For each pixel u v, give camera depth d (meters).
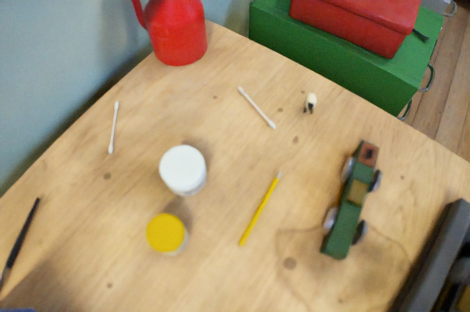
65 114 0.371
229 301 0.254
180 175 0.278
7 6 0.235
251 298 0.256
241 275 0.266
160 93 0.367
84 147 0.327
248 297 0.256
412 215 0.295
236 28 0.653
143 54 0.445
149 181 0.309
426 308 0.223
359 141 0.339
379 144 0.337
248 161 0.323
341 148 0.334
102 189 0.303
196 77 0.380
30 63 0.288
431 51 0.566
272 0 0.625
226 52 0.403
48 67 0.311
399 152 0.333
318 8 0.539
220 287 0.260
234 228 0.288
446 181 0.315
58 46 0.309
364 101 0.368
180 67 0.389
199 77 0.380
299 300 0.255
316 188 0.310
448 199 0.304
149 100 0.361
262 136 0.339
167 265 0.268
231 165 0.321
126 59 0.419
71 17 0.303
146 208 0.295
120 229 0.283
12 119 0.301
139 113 0.351
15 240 0.271
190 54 0.374
